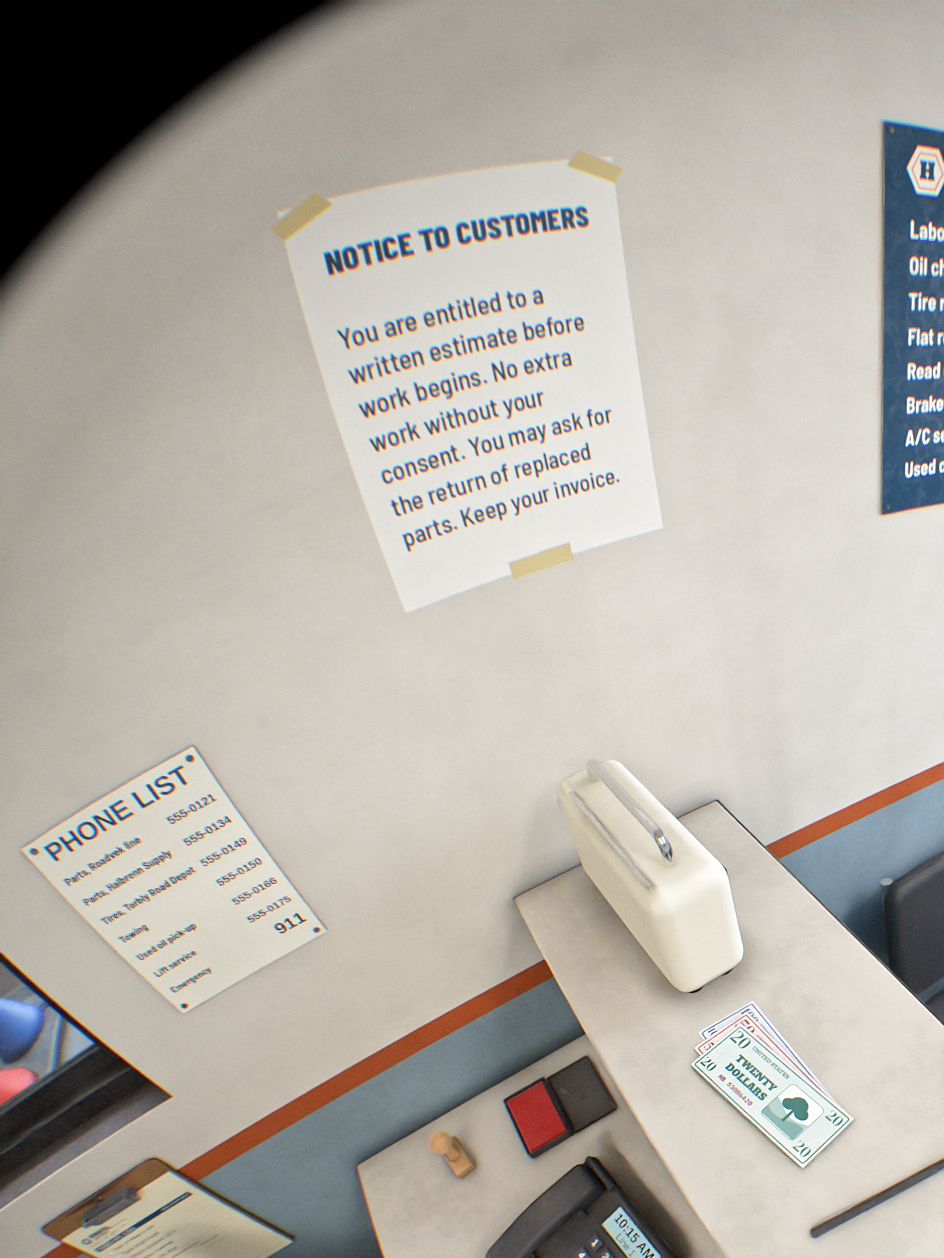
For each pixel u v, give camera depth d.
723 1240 0.555
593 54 0.296
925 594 0.927
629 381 0.524
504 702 0.663
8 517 0.266
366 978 0.746
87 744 0.404
